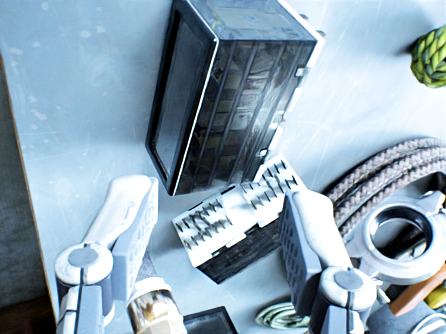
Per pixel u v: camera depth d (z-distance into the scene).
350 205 0.364
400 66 0.302
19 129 0.206
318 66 0.265
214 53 0.171
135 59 0.205
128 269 0.101
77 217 0.271
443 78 0.272
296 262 0.109
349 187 0.372
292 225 0.118
